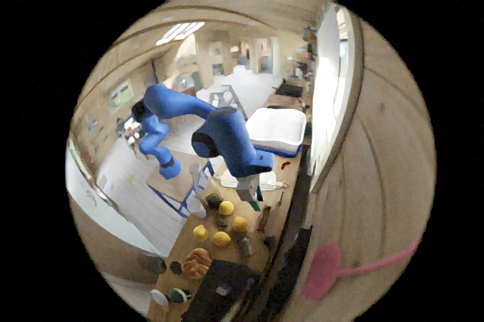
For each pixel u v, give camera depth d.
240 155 0.337
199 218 0.578
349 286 0.074
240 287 0.232
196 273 0.377
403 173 0.065
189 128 2.705
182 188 0.871
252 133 0.938
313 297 0.121
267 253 0.469
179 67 3.700
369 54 0.090
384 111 0.105
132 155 2.360
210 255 0.468
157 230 1.342
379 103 0.116
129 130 1.589
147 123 0.550
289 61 4.606
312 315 0.082
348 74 0.195
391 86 0.067
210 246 0.494
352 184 0.205
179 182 0.904
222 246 0.469
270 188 0.654
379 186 0.114
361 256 0.094
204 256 0.435
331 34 0.197
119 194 1.674
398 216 0.057
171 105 0.367
